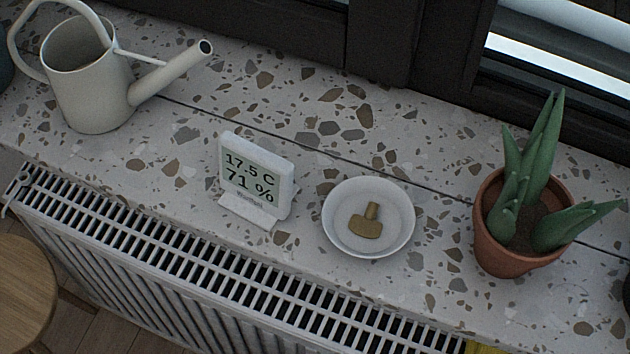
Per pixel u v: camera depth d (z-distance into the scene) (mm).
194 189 639
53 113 692
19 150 667
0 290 1028
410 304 575
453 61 649
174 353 1406
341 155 663
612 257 599
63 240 940
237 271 862
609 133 626
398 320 825
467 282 587
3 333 984
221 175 615
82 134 676
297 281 855
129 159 658
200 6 698
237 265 867
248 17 683
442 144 672
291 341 856
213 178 647
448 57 647
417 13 583
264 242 609
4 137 674
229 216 623
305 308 825
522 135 680
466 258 600
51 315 1019
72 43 662
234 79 718
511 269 547
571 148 671
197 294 842
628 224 619
